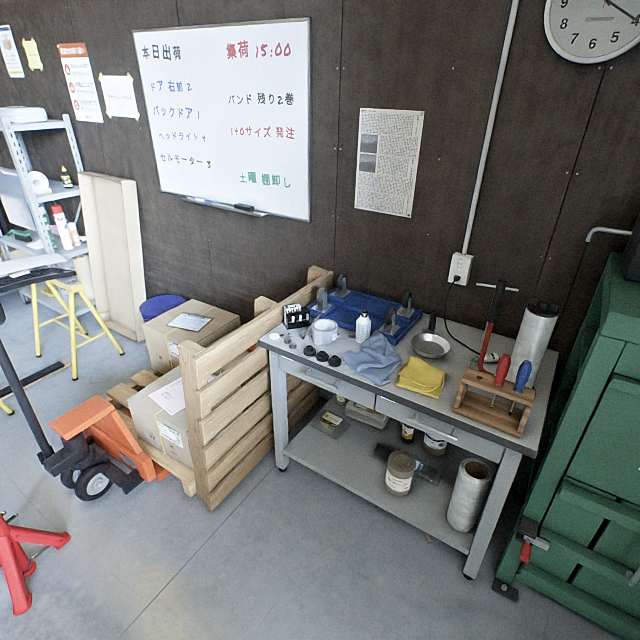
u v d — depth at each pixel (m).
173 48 1.998
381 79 1.543
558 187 1.379
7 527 1.479
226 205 2.233
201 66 1.952
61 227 2.918
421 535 1.759
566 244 1.437
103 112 2.508
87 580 1.579
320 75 1.665
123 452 1.896
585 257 1.422
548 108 1.304
